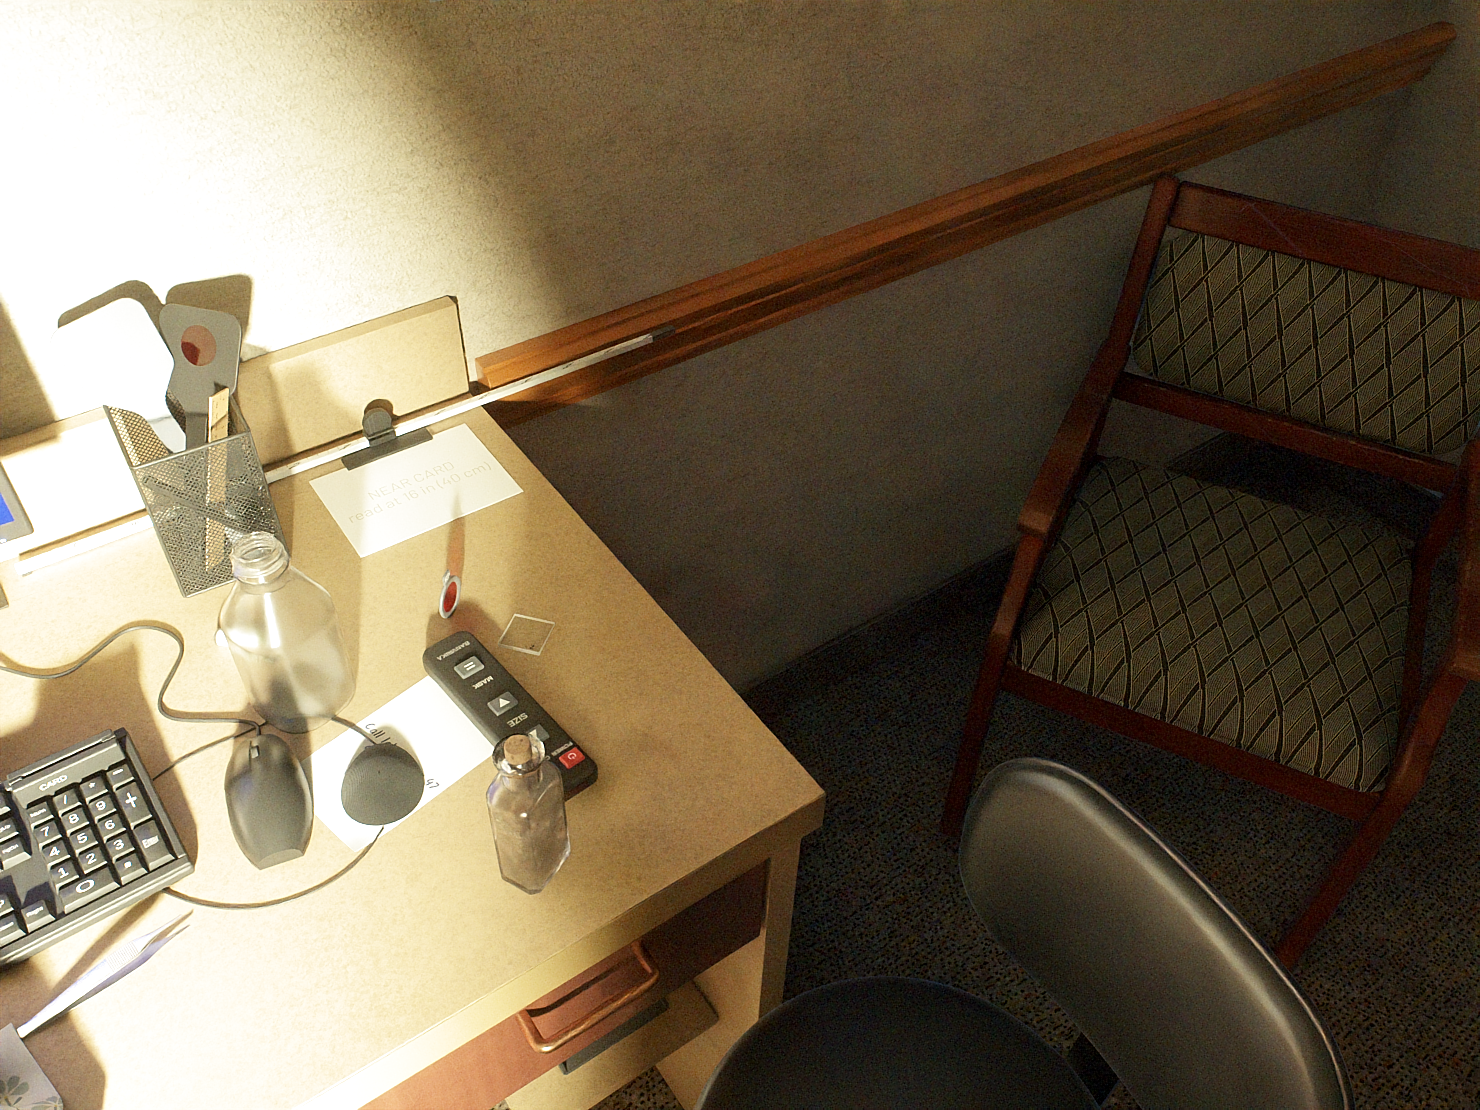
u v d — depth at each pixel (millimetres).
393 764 935
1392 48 1977
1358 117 2091
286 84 1016
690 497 1645
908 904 1864
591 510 1545
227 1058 788
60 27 898
